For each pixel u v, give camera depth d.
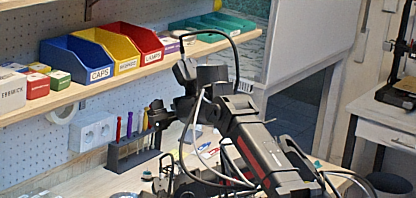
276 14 3.077
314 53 3.536
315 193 1.272
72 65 1.918
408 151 3.414
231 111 1.379
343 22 3.755
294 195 1.270
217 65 1.462
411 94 3.520
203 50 2.316
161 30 2.458
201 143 2.617
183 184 1.624
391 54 3.962
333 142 4.264
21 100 1.721
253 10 4.241
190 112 1.508
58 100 1.807
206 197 1.625
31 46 1.969
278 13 3.081
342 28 3.766
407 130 3.368
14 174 2.049
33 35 1.964
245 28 2.535
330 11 3.565
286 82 3.387
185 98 1.536
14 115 1.692
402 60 3.937
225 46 2.425
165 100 2.597
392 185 3.971
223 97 1.410
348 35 3.869
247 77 3.244
